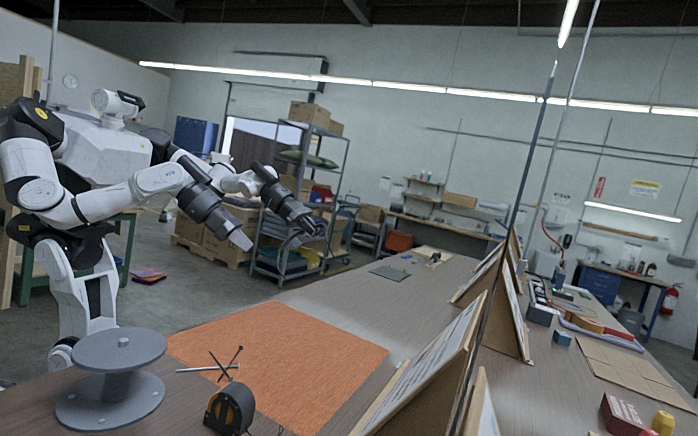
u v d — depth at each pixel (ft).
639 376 4.370
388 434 2.004
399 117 22.819
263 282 12.727
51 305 8.137
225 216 2.859
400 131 22.810
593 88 18.185
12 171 2.534
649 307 17.381
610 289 16.449
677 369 13.470
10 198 2.412
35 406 1.995
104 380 2.090
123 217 9.299
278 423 2.255
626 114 17.611
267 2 25.966
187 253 14.031
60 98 25.515
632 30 17.460
